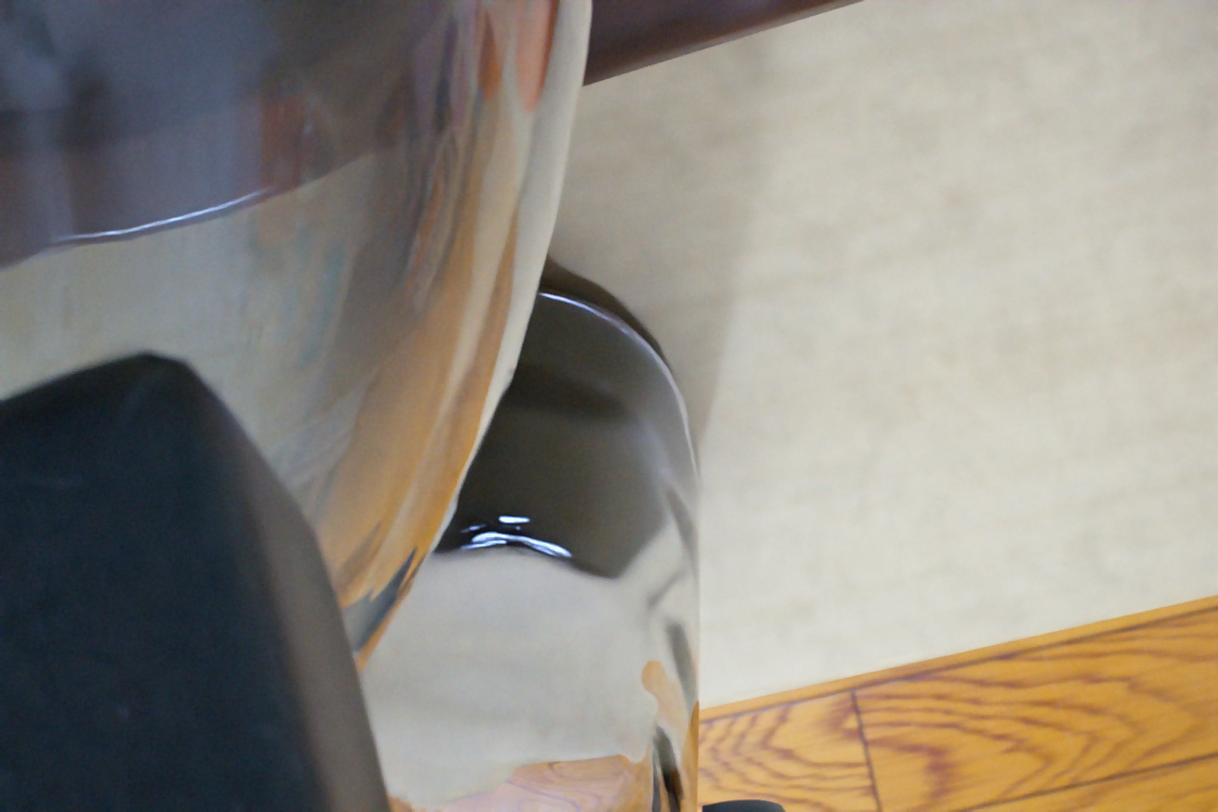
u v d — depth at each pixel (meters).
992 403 0.329
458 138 0.316
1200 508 0.334
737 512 0.337
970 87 0.311
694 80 0.312
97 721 0.085
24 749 0.085
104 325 0.329
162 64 0.280
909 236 0.320
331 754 0.090
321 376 0.331
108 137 0.276
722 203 0.319
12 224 0.279
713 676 0.348
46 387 0.088
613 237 0.321
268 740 0.085
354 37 0.270
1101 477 0.333
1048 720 1.414
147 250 0.324
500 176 0.318
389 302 0.326
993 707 1.412
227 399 0.332
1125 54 0.308
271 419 0.333
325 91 0.272
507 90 0.281
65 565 0.086
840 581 0.341
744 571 0.340
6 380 0.332
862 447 0.332
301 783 0.085
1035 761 1.426
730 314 0.325
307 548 0.100
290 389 0.332
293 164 0.275
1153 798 1.434
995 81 0.311
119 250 0.324
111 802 0.084
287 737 0.086
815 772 1.434
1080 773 1.428
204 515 0.086
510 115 0.315
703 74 0.312
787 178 0.317
